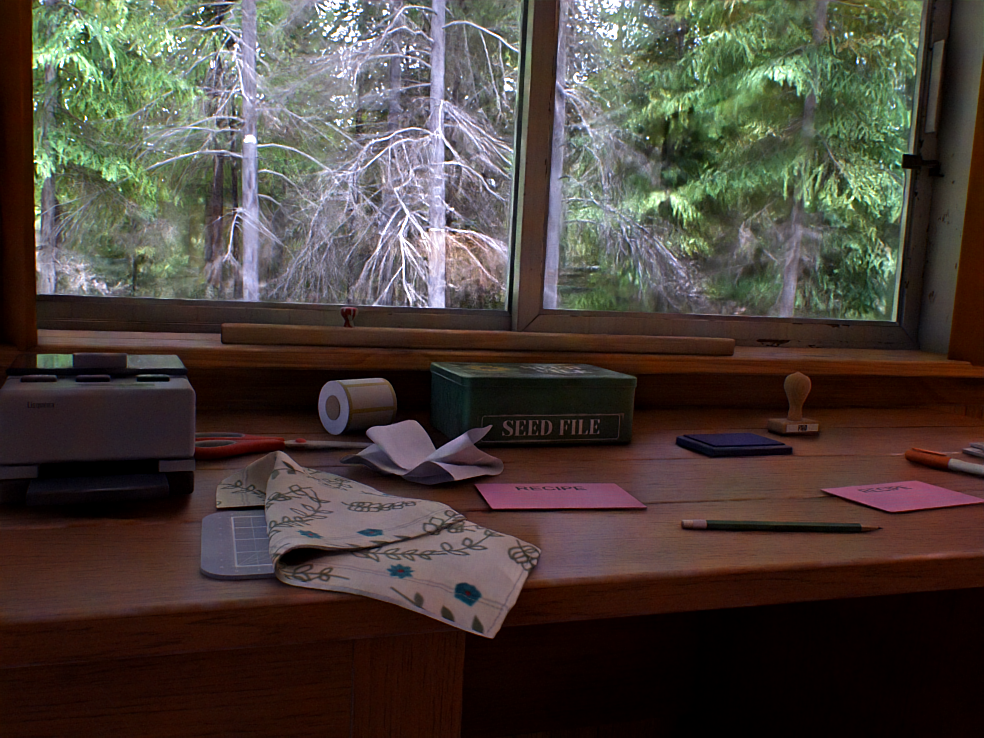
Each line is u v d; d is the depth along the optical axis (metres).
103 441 0.632
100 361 0.686
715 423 1.132
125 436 0.638
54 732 0.473
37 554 0.527
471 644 1.139
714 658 1.210
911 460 0.937
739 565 0.573
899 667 0.889
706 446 0.928
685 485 0.786
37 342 0.932
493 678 1.155
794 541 0.632
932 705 0.848
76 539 0.558
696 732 1.251
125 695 0.482
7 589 0.471
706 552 0.596
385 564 0.523
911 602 0.875
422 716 0.538
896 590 0.610
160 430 0.647
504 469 0.812
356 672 0.521
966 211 1.321
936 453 0.918
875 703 0.920
